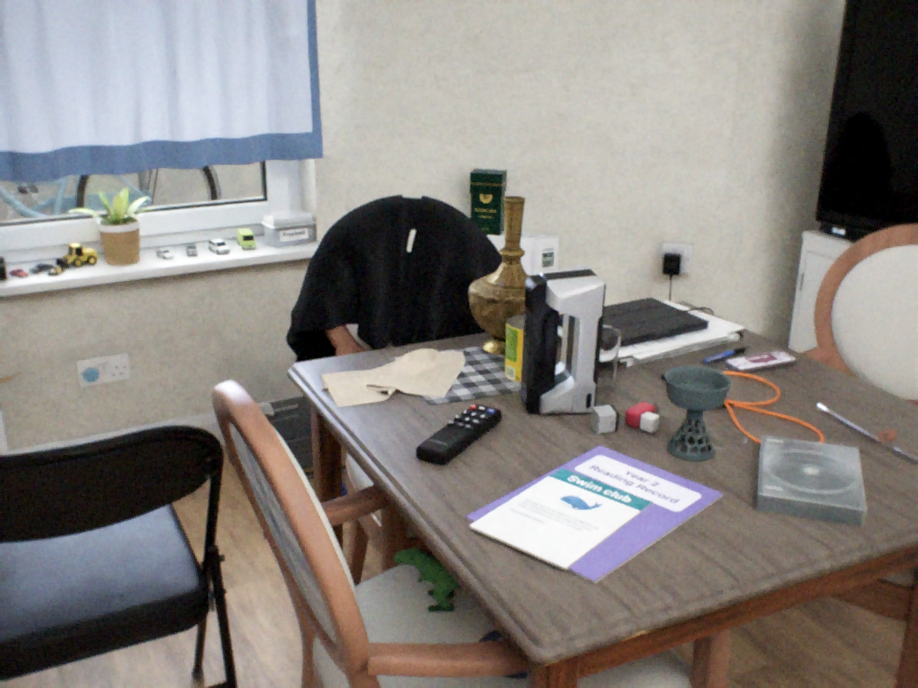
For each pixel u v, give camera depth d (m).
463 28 2.838
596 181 2.875
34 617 1.622
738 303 2.948
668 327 1.915
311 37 2.807
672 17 2.668
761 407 1.662
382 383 1.714
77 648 1.624
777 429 1.582
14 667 1.584
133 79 2.617
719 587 1.180
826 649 2.250
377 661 1.207
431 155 2.992
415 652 1.226
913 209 2.479
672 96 2.736
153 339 2.973
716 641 1.368
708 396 1.429
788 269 3.002
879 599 1.734
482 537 1.274
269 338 3.150
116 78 2.584
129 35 2.583
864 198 2.565
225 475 2.996
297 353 2.281
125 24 2.567
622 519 1.301
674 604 1.152
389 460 1.471
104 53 2.558
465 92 2.898
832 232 2.740
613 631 1.113
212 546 1.753
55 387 2.882
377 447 1.511
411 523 1.482
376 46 2.928
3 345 2.777
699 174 2.785
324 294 2.138
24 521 1.461
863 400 1.693
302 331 2.123
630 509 1.325
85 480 1.442
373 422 1.594
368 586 1.631
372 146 3.037
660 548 1.253
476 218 2.917
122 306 2.899
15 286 2.667
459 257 2.272
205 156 2.773
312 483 2.955
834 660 2.215
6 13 2.414
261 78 2.807
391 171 3.046
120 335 2.923
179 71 2.654
